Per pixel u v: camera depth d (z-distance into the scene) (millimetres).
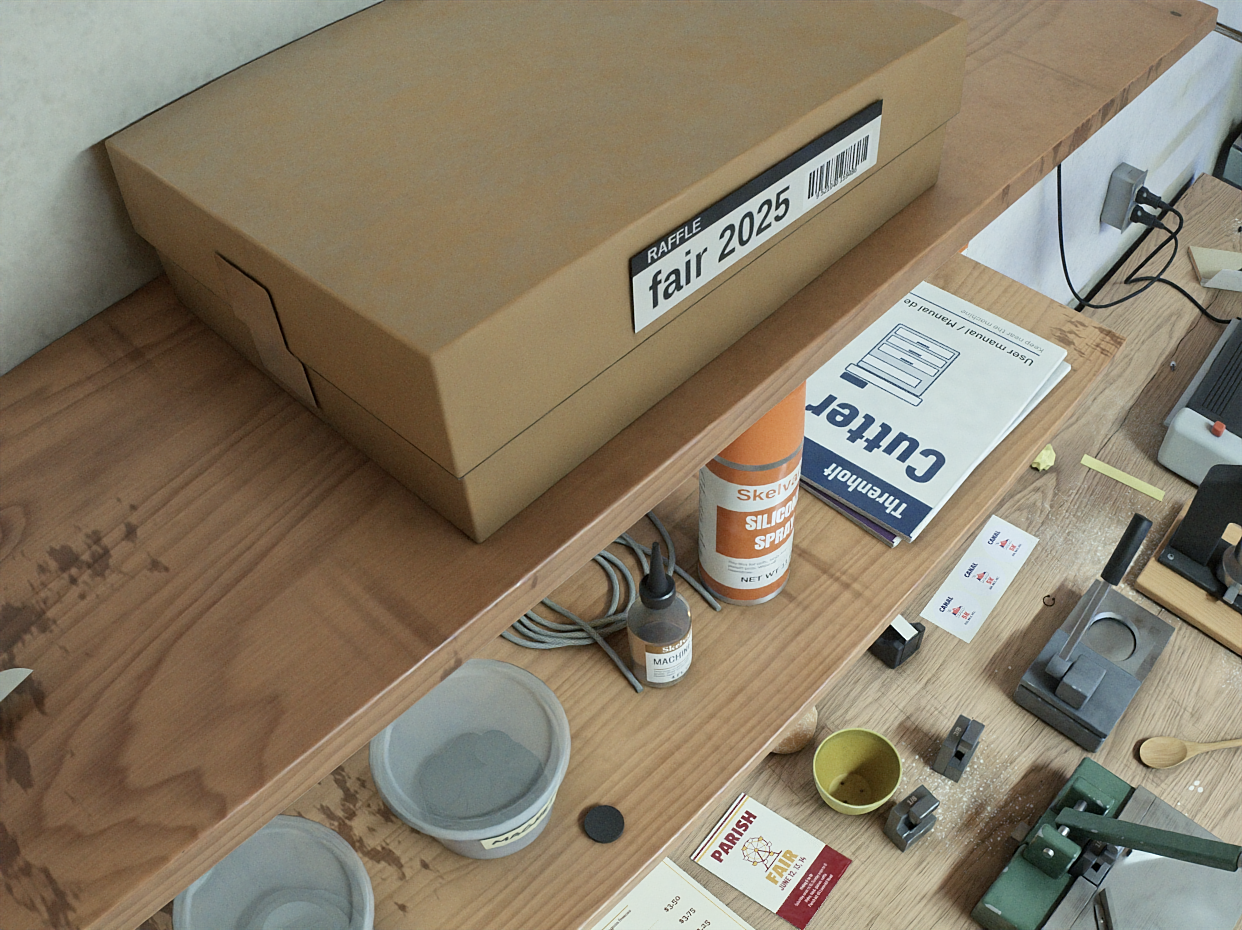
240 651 335
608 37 428
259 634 340
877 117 411
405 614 343
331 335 334
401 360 307
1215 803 1126
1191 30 642
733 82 395
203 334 450
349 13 487
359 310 309
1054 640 1242
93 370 439
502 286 312
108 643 339
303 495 381
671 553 775
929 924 1070
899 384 877
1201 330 1709
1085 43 617
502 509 361
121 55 411
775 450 635
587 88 396
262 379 426
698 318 394
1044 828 1007
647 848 630
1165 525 1423
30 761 307
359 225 340
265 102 409
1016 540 1423
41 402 427
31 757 308
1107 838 975
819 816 1171
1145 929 968
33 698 324
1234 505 1233
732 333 419
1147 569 1346
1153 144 1710
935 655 1308
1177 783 1151
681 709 696
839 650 720
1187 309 1749
